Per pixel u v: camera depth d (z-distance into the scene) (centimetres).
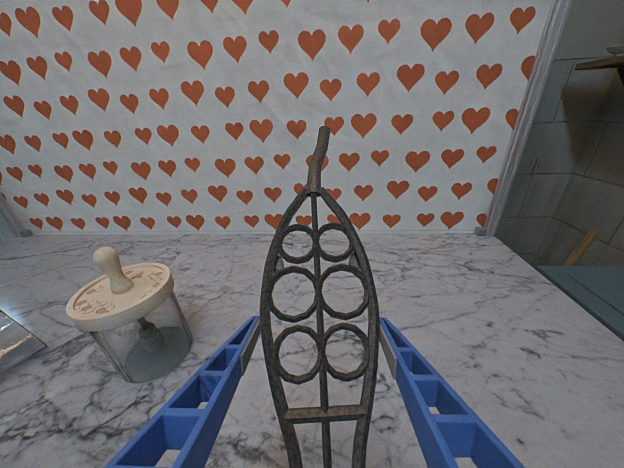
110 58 48.7
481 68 44.0
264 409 26.0
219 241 62.1
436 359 30.2
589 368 28.1
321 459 22.0
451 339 32.6
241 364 9.4
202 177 59.0
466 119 48.0
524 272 44.5
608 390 25.8
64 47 48.5
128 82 50.5
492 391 26.4
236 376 9.0
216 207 62.6
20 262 57.6
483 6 40.1
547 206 107.1
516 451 21.8
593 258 91.4
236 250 57.5
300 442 23.2
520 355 30.0
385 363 30.0
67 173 61.9
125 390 28.6
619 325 44.6
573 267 60.7
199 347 33.6
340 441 23.1
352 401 26.3
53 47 48.7
